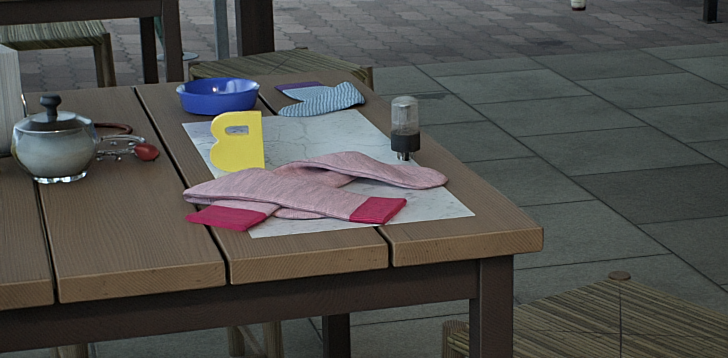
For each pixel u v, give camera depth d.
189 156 1.639
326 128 1.741
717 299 2.808
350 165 1.514
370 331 2.694
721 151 3.808
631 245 3.118
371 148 1.651
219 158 1.565
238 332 2.577
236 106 1.809
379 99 1.881
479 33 5.419
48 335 1.320
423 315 2.763
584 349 1.751
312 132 1.725
